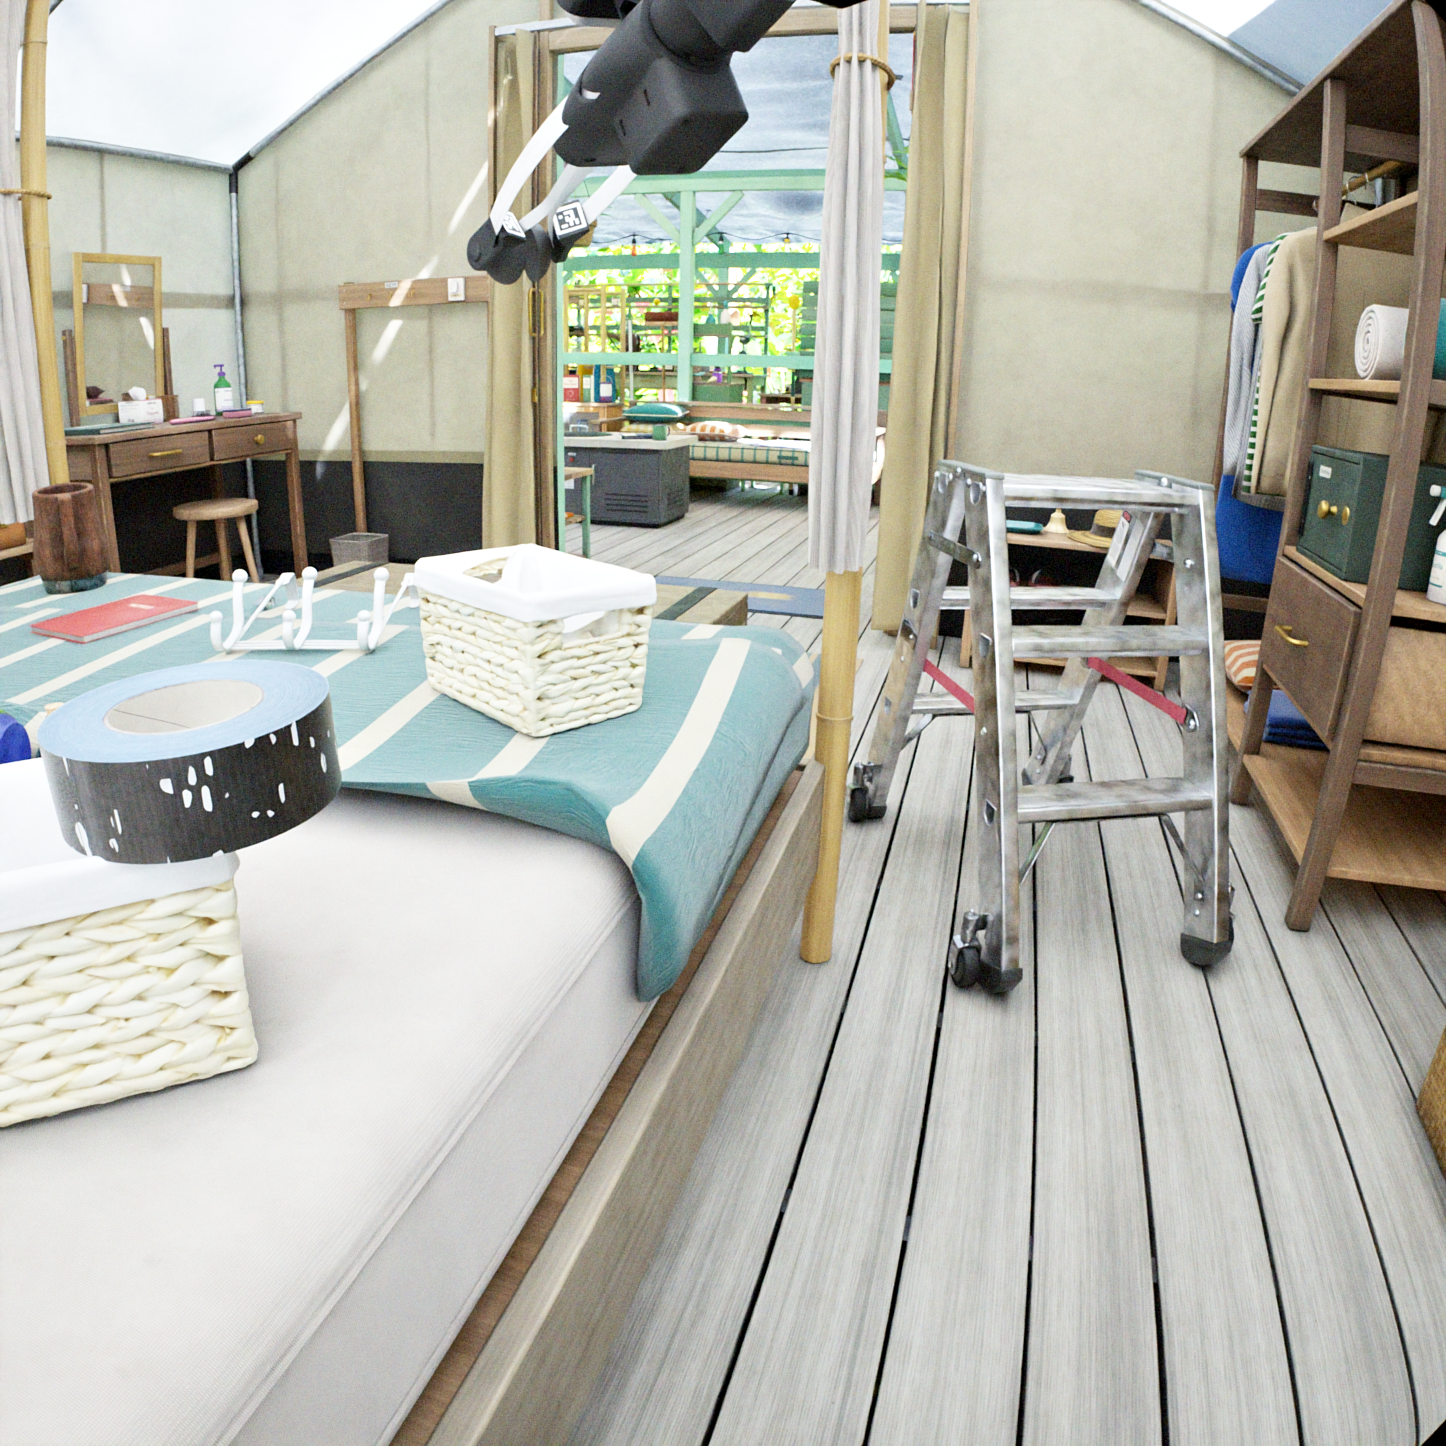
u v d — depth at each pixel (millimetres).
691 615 1846
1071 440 3096
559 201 515
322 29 3015
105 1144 421
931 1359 880
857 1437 799
